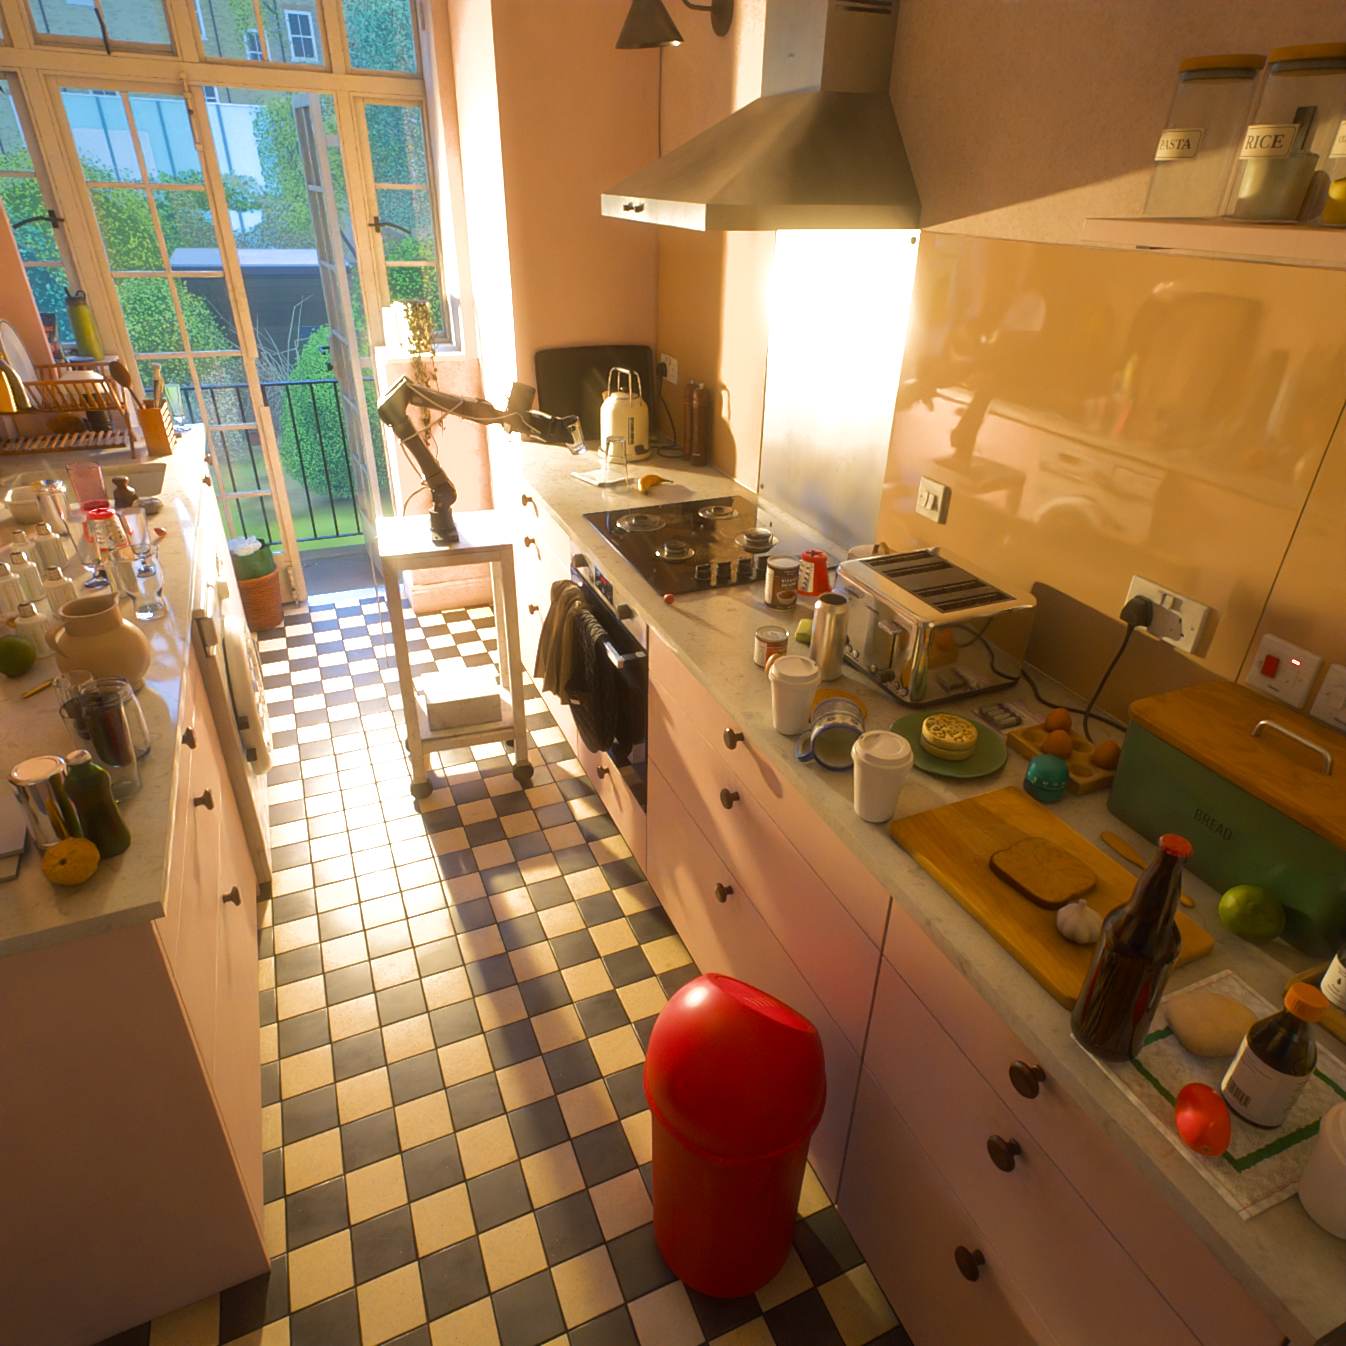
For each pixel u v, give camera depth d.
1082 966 1.099
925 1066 1.305
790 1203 1.529
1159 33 1.359
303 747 3.064
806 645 1.873
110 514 2.222
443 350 3.633
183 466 2.855
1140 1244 0.975
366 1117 1.888
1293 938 1.159
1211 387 1.368
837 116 1.855
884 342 2.067
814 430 2.402
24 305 2.943
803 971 1.628
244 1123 1.622
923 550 1.841
